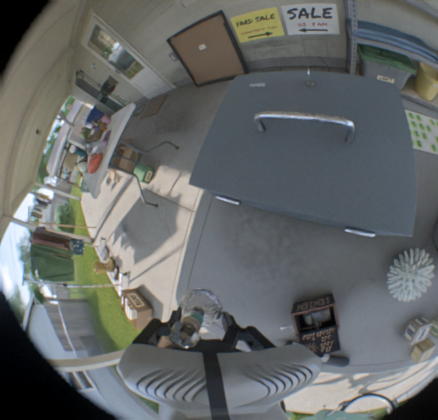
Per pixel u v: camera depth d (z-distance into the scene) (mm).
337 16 598
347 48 857
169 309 1051
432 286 91
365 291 157
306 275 204
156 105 2245
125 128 2726
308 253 214
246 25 952
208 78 1692
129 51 1254
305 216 164
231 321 143
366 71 783
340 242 200
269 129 196
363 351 105
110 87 1896
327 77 187
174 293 1076
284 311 195
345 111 162
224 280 248
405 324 90
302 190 158
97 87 2099
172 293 1083
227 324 136
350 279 175
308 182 158
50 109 1425
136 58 1419
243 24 947
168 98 2145
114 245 1668
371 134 142
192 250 291
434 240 97
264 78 232
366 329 126
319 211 145
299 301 193
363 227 123
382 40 445
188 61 1474
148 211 1482
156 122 2019
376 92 150
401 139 124
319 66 1213
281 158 178
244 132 209
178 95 2020
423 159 164
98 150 848
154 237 1342
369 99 152
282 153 179
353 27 486
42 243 539
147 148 1881
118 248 1600
